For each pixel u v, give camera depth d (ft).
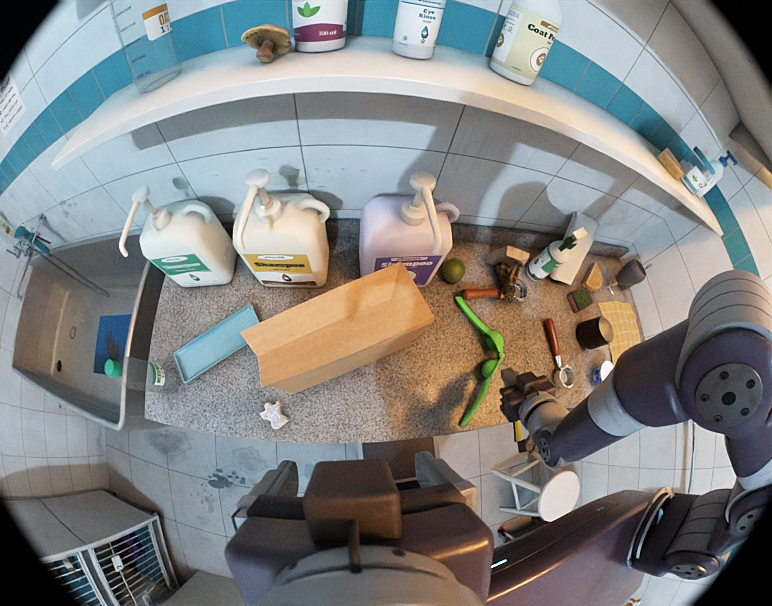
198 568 2.315
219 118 1.112
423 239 1.546
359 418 1.755
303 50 0.636
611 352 2.187
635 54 0.559
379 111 1.256
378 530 0.197
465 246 2.472
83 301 2.587
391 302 1.413
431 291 2.230
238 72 0.565
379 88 0.613
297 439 1.633
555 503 2.680
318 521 0.193
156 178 1.370
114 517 1.601
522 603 0.310
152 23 0.296
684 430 1.397
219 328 1.847
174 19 0.450
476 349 2.068
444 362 1.996
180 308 1.875
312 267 1.762
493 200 2.011
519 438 4.284
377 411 1.791
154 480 3.038
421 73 0.623
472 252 2.455
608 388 0.522
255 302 2.000
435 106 1.227
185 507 2.984
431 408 1.840
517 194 1.925
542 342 2.162
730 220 0.942
